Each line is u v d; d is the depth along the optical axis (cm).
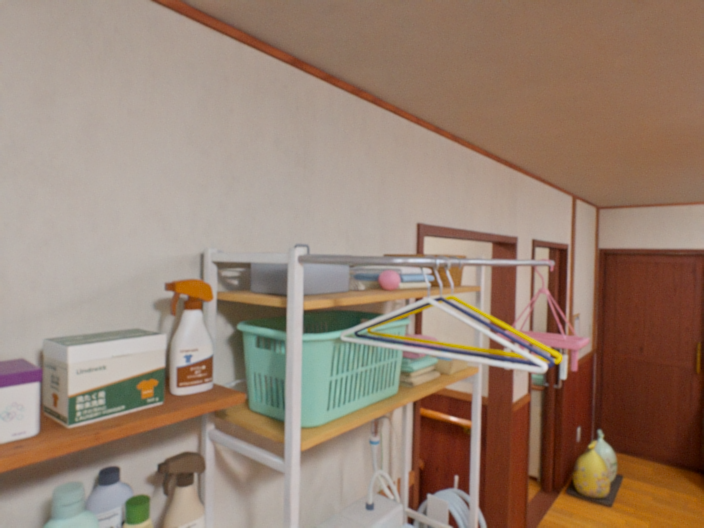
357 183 151.9
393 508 140.9
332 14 104.0
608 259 454.9
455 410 298.6
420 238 181.9
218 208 110.2
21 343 79.7
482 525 163.8
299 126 130.4
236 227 114.4
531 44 116.4
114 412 76.1
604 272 453.6
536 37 112.7
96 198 88.6
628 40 113.2
